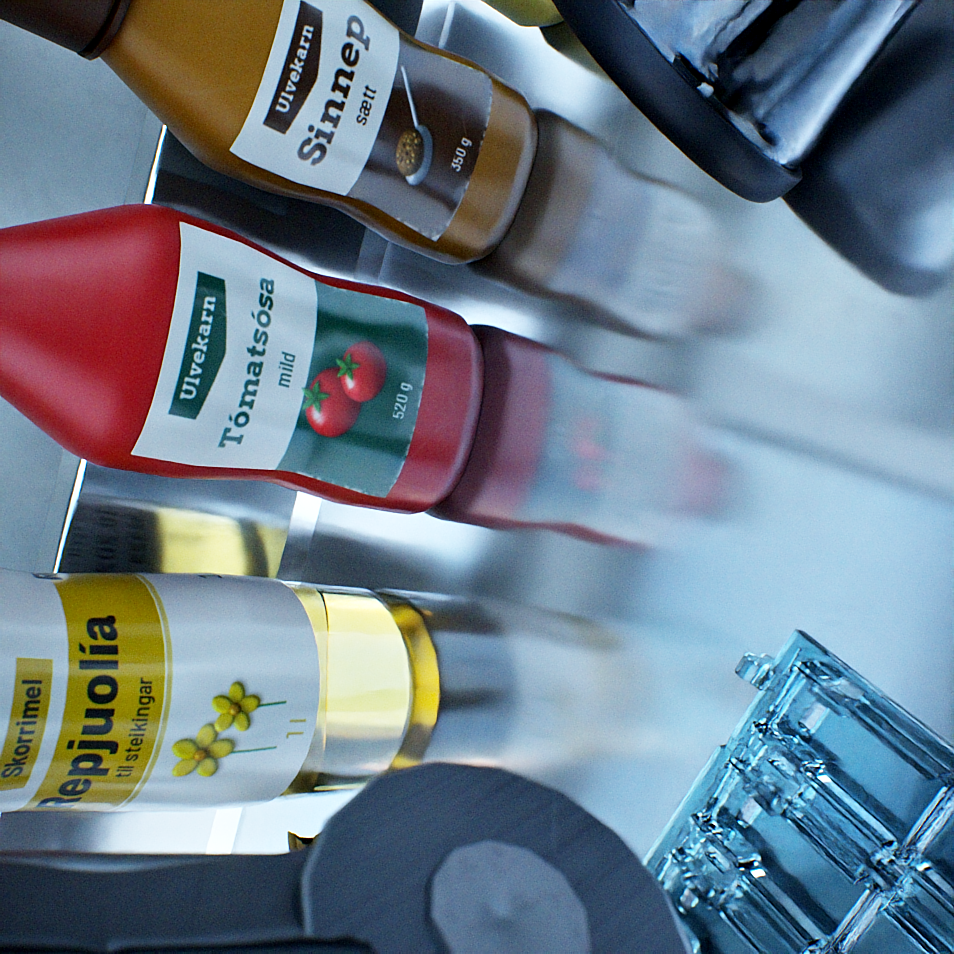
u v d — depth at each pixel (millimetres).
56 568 346
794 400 251
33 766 253
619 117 314
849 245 247
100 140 388
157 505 365
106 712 262
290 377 285
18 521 402
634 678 274
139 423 258
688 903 250
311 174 291
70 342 244
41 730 251
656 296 291
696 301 280
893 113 244
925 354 228
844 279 247
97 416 253
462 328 334
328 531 397
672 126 210
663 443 280
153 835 394
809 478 245
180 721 275
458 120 313
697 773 254
